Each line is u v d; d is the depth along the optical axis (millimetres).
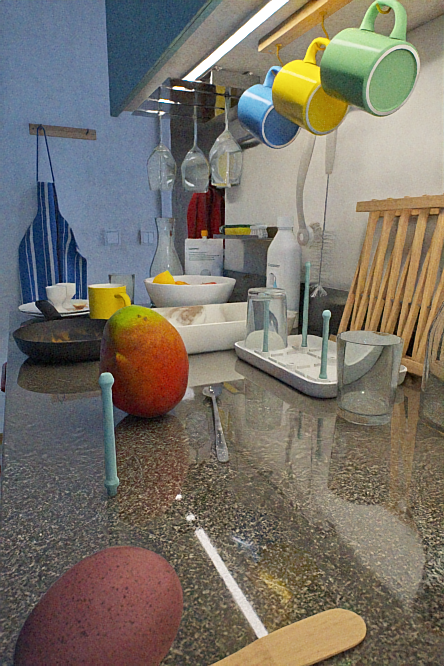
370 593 268
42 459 423
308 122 629
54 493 368
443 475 399
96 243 2424
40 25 2118
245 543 310
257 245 1232
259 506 352
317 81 601
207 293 1020
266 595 266
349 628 239
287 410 543
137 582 202
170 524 330
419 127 719
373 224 772
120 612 192
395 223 781
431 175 706
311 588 271
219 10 655
